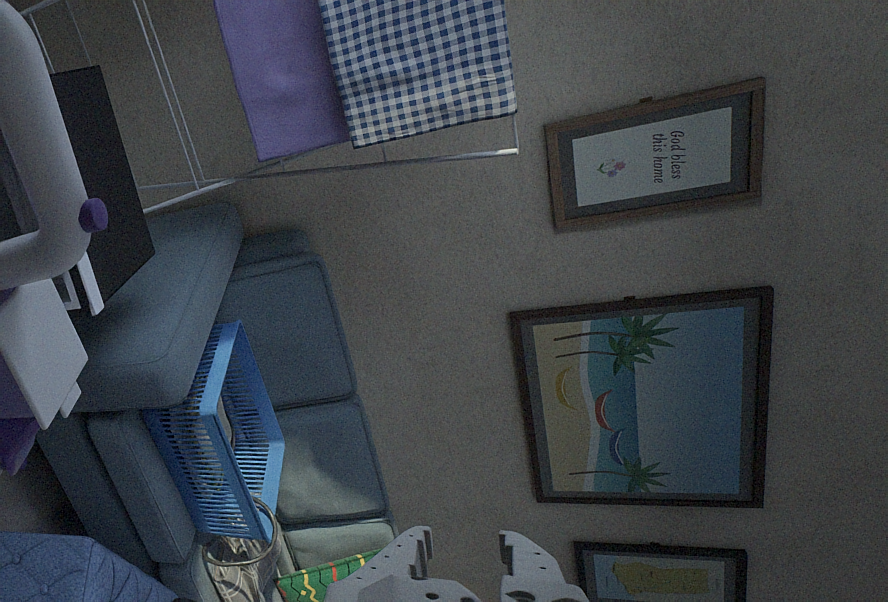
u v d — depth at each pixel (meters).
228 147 1.984
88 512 1.795
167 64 1.919
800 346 1.696
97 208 0.301
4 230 1.593
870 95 1.395
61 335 0.379
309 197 1.973
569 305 1.858
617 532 2.193
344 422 2.078
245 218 2.089
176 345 1.443
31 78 0.271
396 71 1.249
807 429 1.798
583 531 2.241
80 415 1.635
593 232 1.734
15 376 0.338
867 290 1.579
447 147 1.756
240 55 1.420
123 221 1.357
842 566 1.967
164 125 2.023
